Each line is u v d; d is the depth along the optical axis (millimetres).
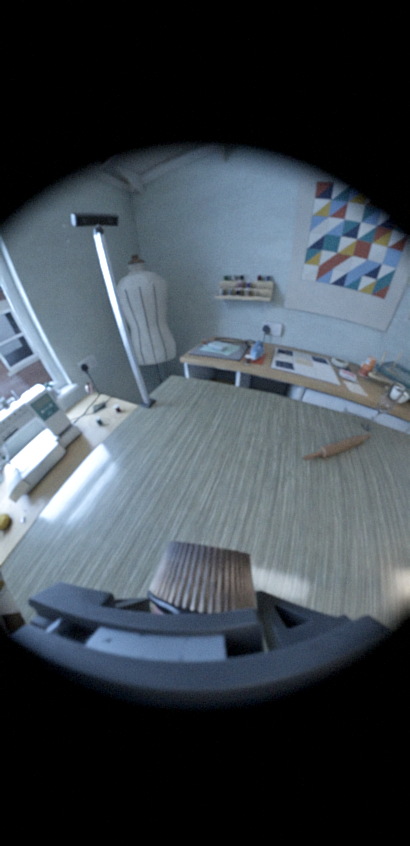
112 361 1149
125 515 355
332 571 223
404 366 638
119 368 1236
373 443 437
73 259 583
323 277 614
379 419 563
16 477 443
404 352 595
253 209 514
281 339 1014
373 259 413
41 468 517
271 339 1050
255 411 603
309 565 244
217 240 717
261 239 625
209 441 513
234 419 578
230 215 579
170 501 380
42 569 239
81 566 260
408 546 199
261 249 667
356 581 195
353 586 190
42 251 432
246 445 490
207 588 53
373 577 188
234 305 998
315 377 652
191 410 630
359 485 345
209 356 865
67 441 649
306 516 319
